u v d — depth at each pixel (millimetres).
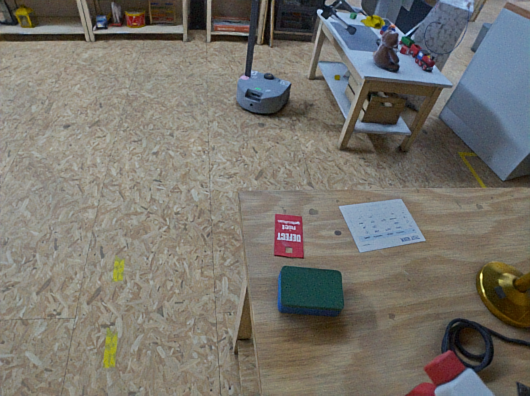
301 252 549
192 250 1532
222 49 2883
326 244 567
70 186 1690
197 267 1479
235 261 1522
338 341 459
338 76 2411
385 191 668
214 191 1780
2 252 1395
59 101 2162
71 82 2327
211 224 1640
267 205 609
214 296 1400
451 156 2252
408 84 1792
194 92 2376
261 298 491
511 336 486
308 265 536
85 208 1611
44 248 1438
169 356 1216
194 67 2618
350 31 1793
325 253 555
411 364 445
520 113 1947
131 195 1699
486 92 2137
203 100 2319
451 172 2133
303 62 2887
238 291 1427
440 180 2063
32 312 1245
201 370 1197
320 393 411
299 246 557
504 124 2063
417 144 2287
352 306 497
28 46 2641
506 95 2008
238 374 1204
